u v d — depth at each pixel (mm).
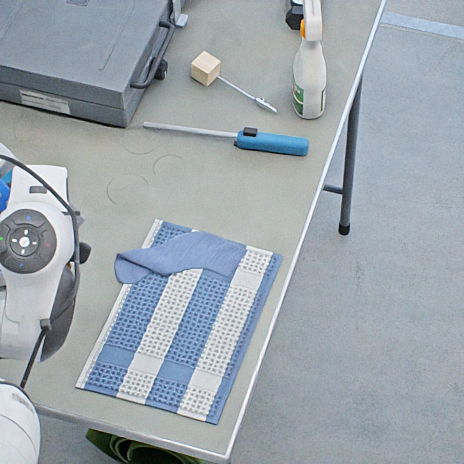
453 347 2698
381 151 3003
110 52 2105
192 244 1998
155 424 1827
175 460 2526
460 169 2969
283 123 2142
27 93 2133
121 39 2123
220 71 2212
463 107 3076
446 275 2802
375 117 3063
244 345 1895
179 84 2196
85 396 1855
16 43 2122
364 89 3115
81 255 1719
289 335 2722
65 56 2103
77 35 2130
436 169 2970
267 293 1947
